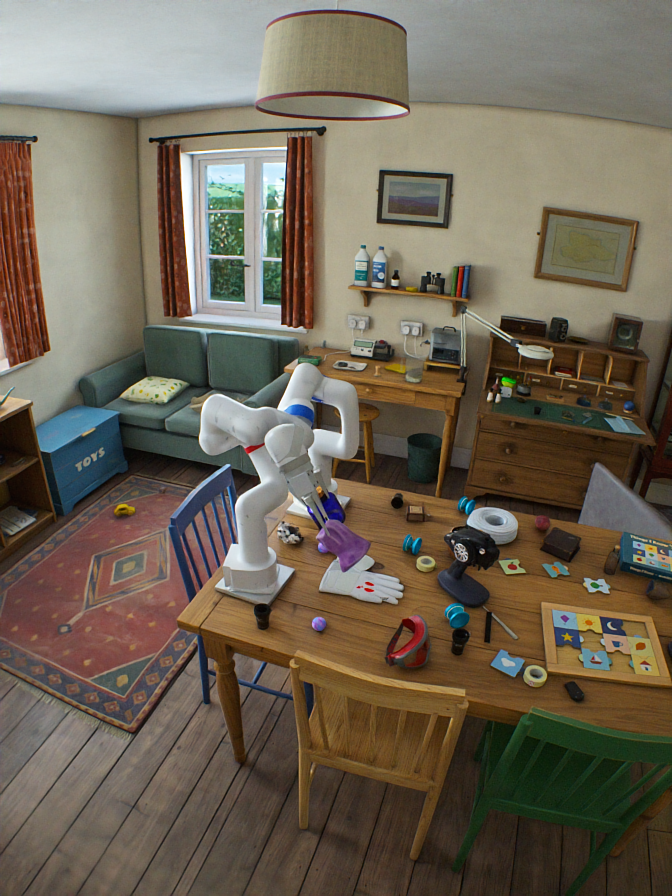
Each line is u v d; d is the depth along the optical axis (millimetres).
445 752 1162
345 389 1574
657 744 917
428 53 1820
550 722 984
